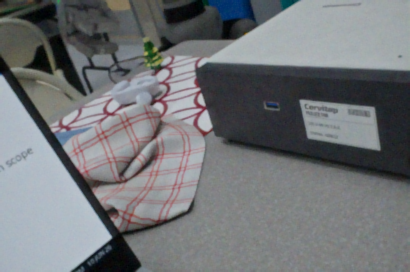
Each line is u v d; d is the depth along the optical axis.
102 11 0.920
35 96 1.067
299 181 0.433
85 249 0.350
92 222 0.357
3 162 0.331
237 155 0.506
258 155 0.494
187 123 0.603
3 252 0.320
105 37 2.727
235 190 0.450
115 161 0.509
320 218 0.381
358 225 0.362
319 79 0.392
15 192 0.332
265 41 0.510
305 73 0.408
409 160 0.353
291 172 0.449
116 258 0.362
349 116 0.391
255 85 0.449
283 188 0.431
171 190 0.479
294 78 0.411
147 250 0.409
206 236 0.402
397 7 0.482
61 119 0.767
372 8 0.503
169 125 0.591
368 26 0.459
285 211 0.401
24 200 0.334
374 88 0.361
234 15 2.417
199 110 0.638
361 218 0.368
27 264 0.327
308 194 0.413
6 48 1.830
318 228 0.372
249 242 0.380
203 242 0.397
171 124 0.601
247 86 0.457
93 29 0.852
